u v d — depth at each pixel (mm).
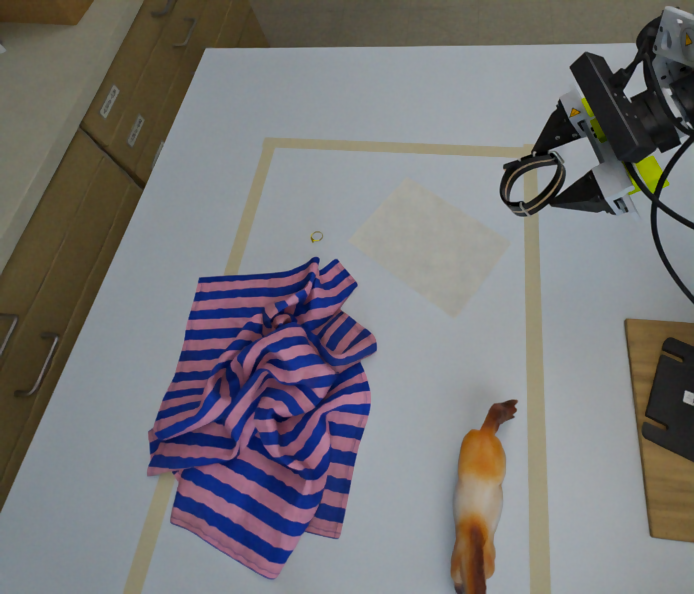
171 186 999
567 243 851
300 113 1063
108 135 1248
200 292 875
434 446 718
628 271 816
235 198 969
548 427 715
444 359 776
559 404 728
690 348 726
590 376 743
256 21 2020
